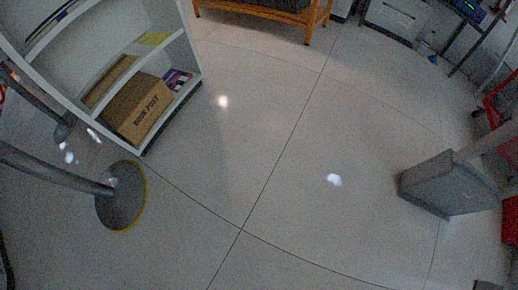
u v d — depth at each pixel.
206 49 0.892
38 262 0.328
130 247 0.457
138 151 0.524
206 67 0.818
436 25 0.845
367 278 0.414
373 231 0.483
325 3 0.947
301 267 0.448
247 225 0.509
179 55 0.617
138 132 0.510
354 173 0.574
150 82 0.503
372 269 0.426
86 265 0.396
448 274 0.356
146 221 0.503
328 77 0.779
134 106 0.460
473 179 0.285
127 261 0.433
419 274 0.388
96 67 0.387
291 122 0.666
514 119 0.121
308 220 0.512
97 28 0.321
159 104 0.553
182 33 0.492
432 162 0.399
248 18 1.061
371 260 0.440
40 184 0.525
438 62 0.960
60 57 0.255
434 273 0.375
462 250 0.387
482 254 0.343
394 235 0.468
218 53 0.868
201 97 0.728
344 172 0.577
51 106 0.803
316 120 0.670
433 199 0.449
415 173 0.470
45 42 0.137
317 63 0.825
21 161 0.160
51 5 0.149
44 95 0.897
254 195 0.550
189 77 0.653
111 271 0.406
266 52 0.862
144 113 0.504
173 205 0.532
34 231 0.399
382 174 0.569
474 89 0.864
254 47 0.885
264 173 0.581
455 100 0.767
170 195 0.546
